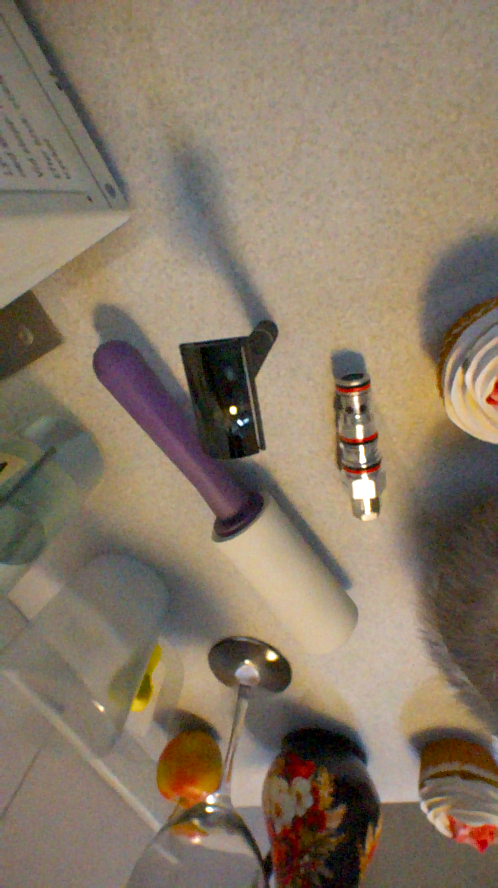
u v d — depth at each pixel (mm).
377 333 234
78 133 200
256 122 205
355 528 292
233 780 464
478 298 217
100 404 292
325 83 193
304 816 337
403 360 238
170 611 368
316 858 320
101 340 271
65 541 358
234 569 331
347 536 296
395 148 198
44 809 386
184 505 314
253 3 187
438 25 177
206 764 398
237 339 151
